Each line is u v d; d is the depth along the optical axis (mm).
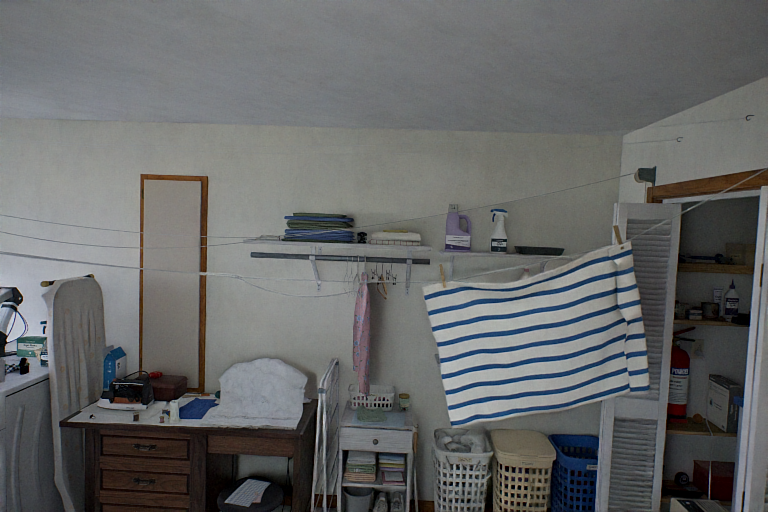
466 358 1530
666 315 2534
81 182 3210
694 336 2877
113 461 2659
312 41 1667
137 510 2670
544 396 1511
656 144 2641
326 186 3146
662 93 2120
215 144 3160
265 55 1824
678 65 1768
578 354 1491
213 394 3132
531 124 2828
